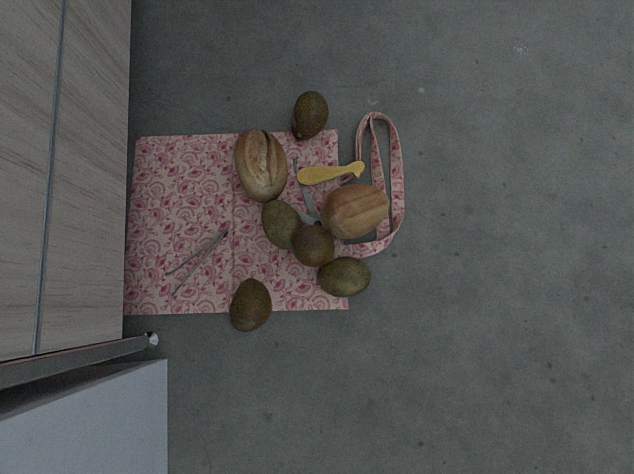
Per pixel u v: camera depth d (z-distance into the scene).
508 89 0.700
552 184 0.653
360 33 0.730
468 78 0.706
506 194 0.648
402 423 0.557
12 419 0.284
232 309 0.522
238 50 0.718
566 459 0.547
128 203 0.640
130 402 0.456
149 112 0.684
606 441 0.553
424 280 0.610
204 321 0.592
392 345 0.585
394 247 0.624
